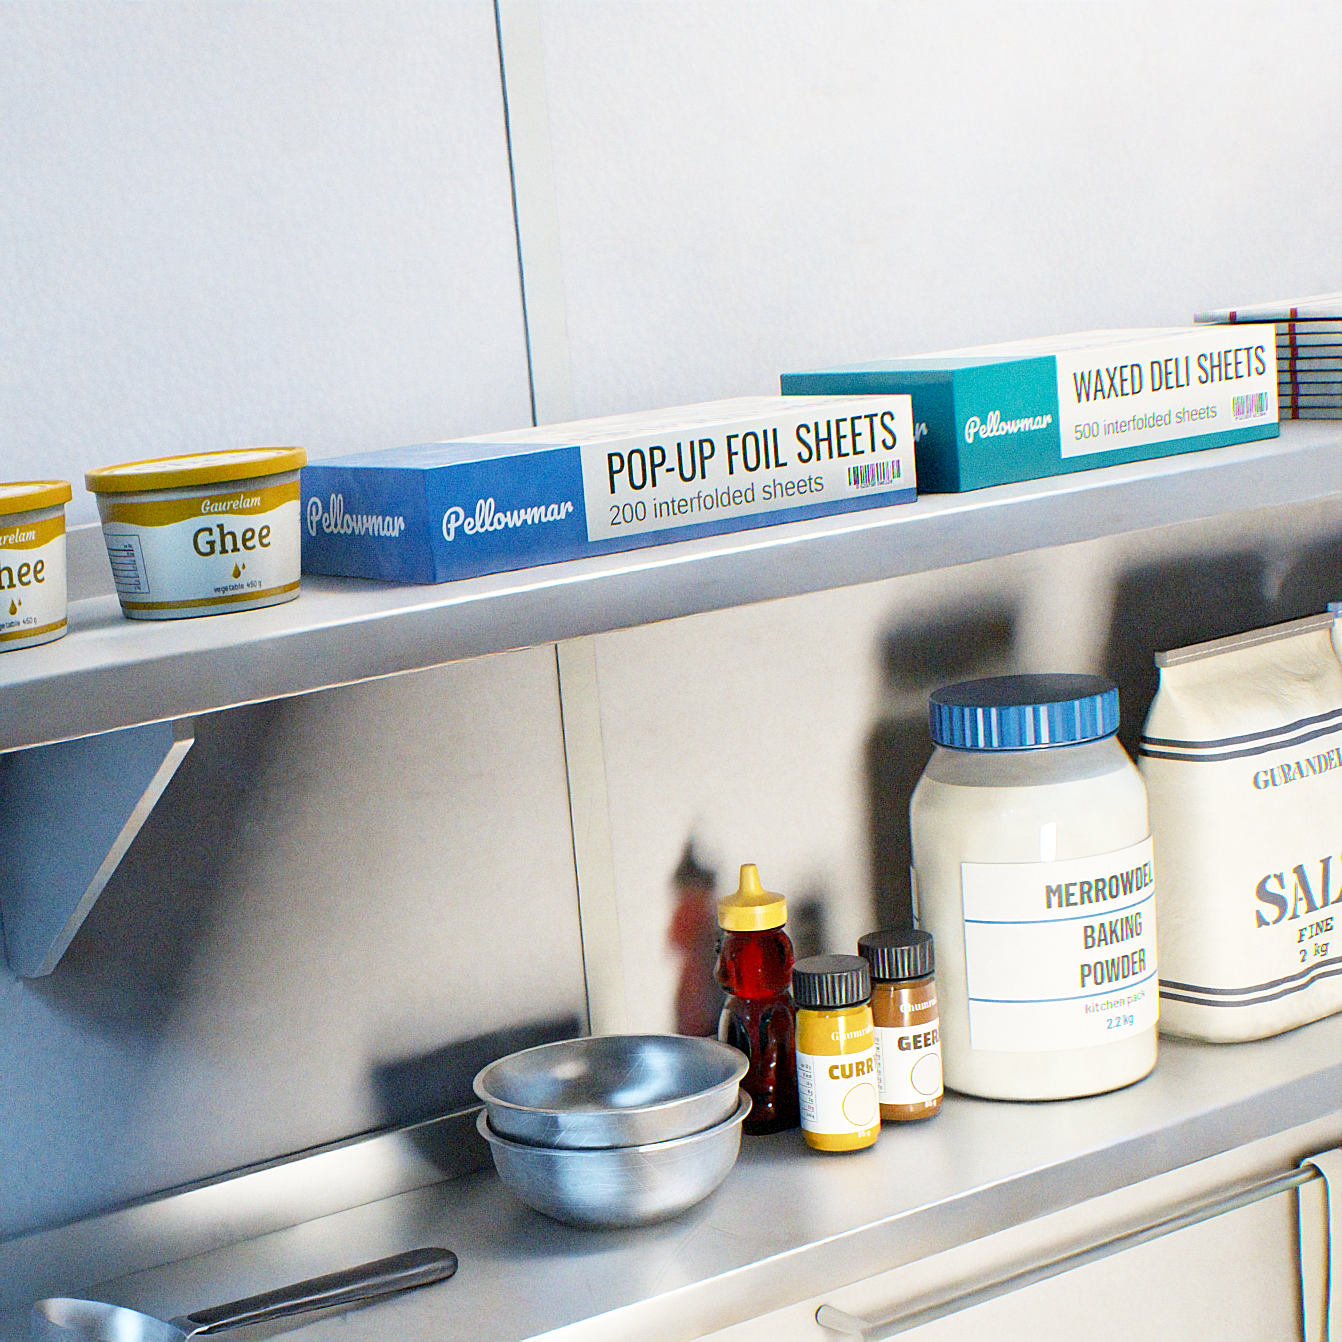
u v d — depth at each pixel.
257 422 1.670
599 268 1.773
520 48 1.715
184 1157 1.726
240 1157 1.745
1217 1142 1.781
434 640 1.431
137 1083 1.701
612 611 1.483
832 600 1.908
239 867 1.712
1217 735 1.849
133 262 1.614
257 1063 1.741
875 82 1.858
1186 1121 1.764
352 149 1.672
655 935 1.878
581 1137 1.638
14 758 1.573
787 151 1.831
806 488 1.603
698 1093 1.638
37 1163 1.676
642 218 1.783
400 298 1.705
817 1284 1.630
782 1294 1.618
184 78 1.611
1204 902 1.874
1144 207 1.995
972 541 1.599
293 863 1.731
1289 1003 1.899
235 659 1.376
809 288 1.857
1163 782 1.877
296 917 1.738
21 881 1.601
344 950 1.759
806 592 1.546
